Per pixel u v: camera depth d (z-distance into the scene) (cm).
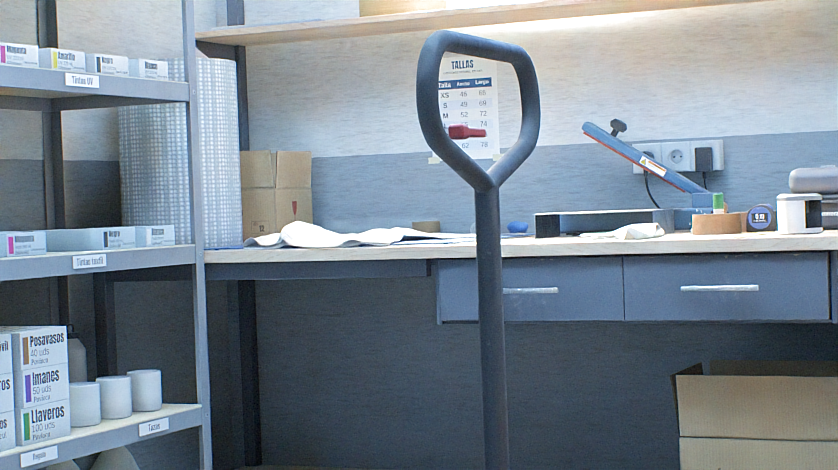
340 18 462.8
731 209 417.1
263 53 473.7
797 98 409.2
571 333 436.4
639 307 347.2
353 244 376.5
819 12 406.3
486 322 206.8
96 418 355.0
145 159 403.4
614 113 429.5
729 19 415.9
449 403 452.0
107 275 406.2
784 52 410.3
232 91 413.8
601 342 432.9
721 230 363.5
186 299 460.5
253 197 440.5
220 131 408.3
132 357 434.8
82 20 418.3
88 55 354.5
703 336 421.2
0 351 321.0
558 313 354.9
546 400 439.9
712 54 418.0
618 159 429.4
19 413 326.9
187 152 402.8
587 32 432.0
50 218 402.3
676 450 425.1
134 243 365.2
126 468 375.4
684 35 420.9
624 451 431.1
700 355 421.7
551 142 437.1
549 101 437.0
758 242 333.8
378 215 459.6
